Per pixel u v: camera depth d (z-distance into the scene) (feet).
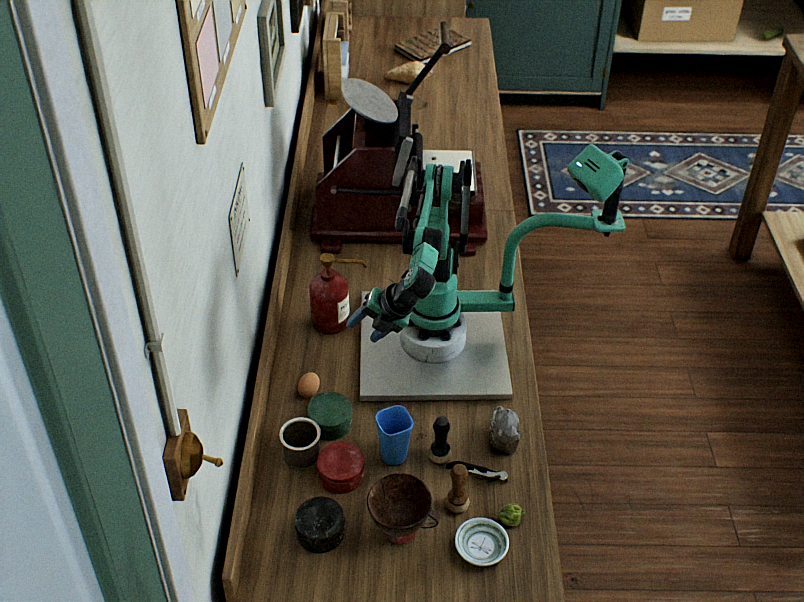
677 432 9.793
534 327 10.941
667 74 15.556
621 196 12.906
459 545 5.373
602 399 10.119
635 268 11.781
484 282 7.184
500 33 13.853
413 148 7.470
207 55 4.528
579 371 10.424
